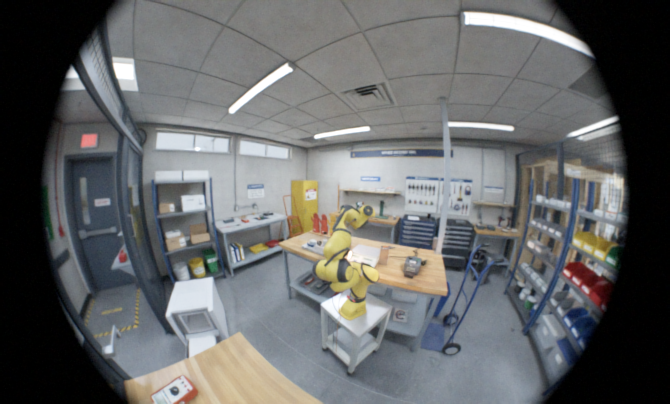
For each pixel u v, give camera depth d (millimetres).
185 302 828
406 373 725
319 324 1433
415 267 1081
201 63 666
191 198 1694
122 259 553
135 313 567
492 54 436
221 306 1281
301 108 1832
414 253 1485
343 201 3977
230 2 282
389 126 2408
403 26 521
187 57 534
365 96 1510
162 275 1399
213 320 865
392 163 3231
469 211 2396
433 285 917
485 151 2115
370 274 862
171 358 429
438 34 498
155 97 755
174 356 470
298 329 1331
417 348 976
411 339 1111
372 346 960
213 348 342
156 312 648
